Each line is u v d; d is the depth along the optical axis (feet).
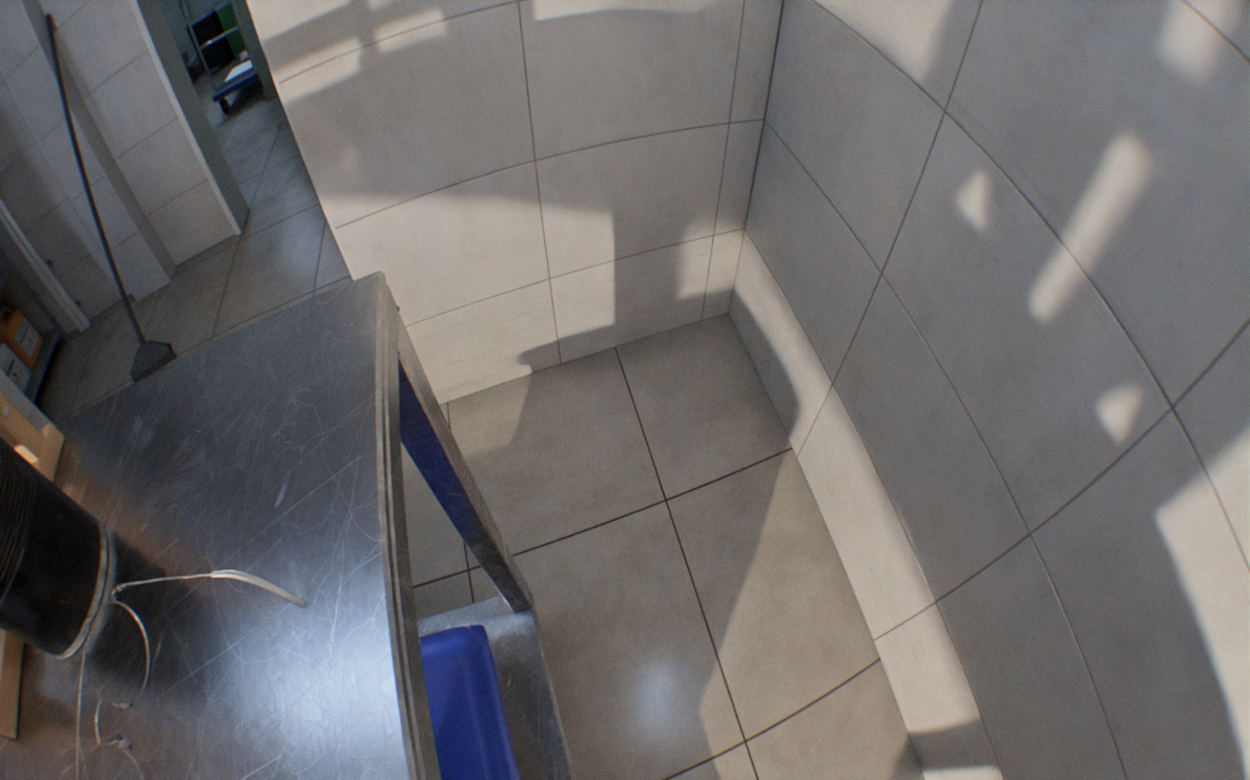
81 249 4.332
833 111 2.597
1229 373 0.780
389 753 0.614
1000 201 1.652
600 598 3.532
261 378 0.952
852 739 2.973
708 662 3.301
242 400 0.921
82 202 3.778
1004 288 1.743
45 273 3.976
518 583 2.569
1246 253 0.659
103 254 4.627
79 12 2.586
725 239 4.153
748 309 4.434
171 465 0.829
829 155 2.759
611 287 4.100
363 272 3.075
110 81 3.361
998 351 1.849
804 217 3.213
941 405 2.303
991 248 1.766
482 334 3.936
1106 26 0.939
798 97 2.886
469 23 2.250
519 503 3.889
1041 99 1.306
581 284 3.956
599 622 3.444
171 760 0.535
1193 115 0.734
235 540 0.760
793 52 2.781
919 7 1.735
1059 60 1.172
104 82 3.313
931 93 1.852
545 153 3.016
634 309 4.391
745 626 3.426
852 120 2.460
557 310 4.063
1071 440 1.507
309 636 0.690
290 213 5.908
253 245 5.605
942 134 1.868
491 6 2.231
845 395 3.212
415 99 2.428
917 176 2.106
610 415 4.303
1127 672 1.229
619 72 2.779
